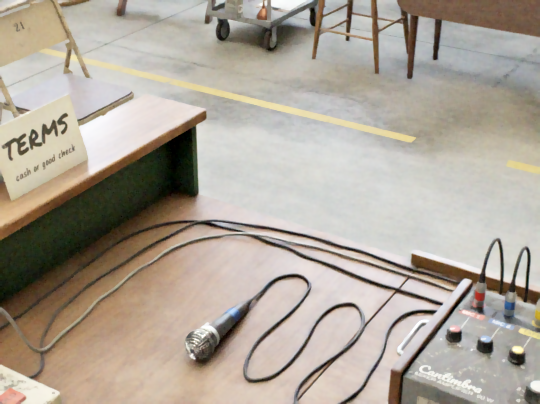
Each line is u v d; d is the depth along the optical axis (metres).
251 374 1.568
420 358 1.442
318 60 5.454
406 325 1.686
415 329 1.564
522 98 4.948
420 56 5.507
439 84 5.124
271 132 4.583
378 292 1.777
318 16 5.347
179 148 2.075
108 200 1.948
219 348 1.629
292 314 1.716
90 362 1.596
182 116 2.000
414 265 1.859
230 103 4.900
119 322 1.696
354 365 1.588
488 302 1.572
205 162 4.299
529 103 4.889
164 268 1.852
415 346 1.456
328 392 1.527
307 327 1.681
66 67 4.014
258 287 1.793
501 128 4.617
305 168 4.243
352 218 3.846
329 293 1.775
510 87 5.083
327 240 1.933
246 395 1.521
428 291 1.780
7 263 1.740
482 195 4.015
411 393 1.414
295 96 4.981
